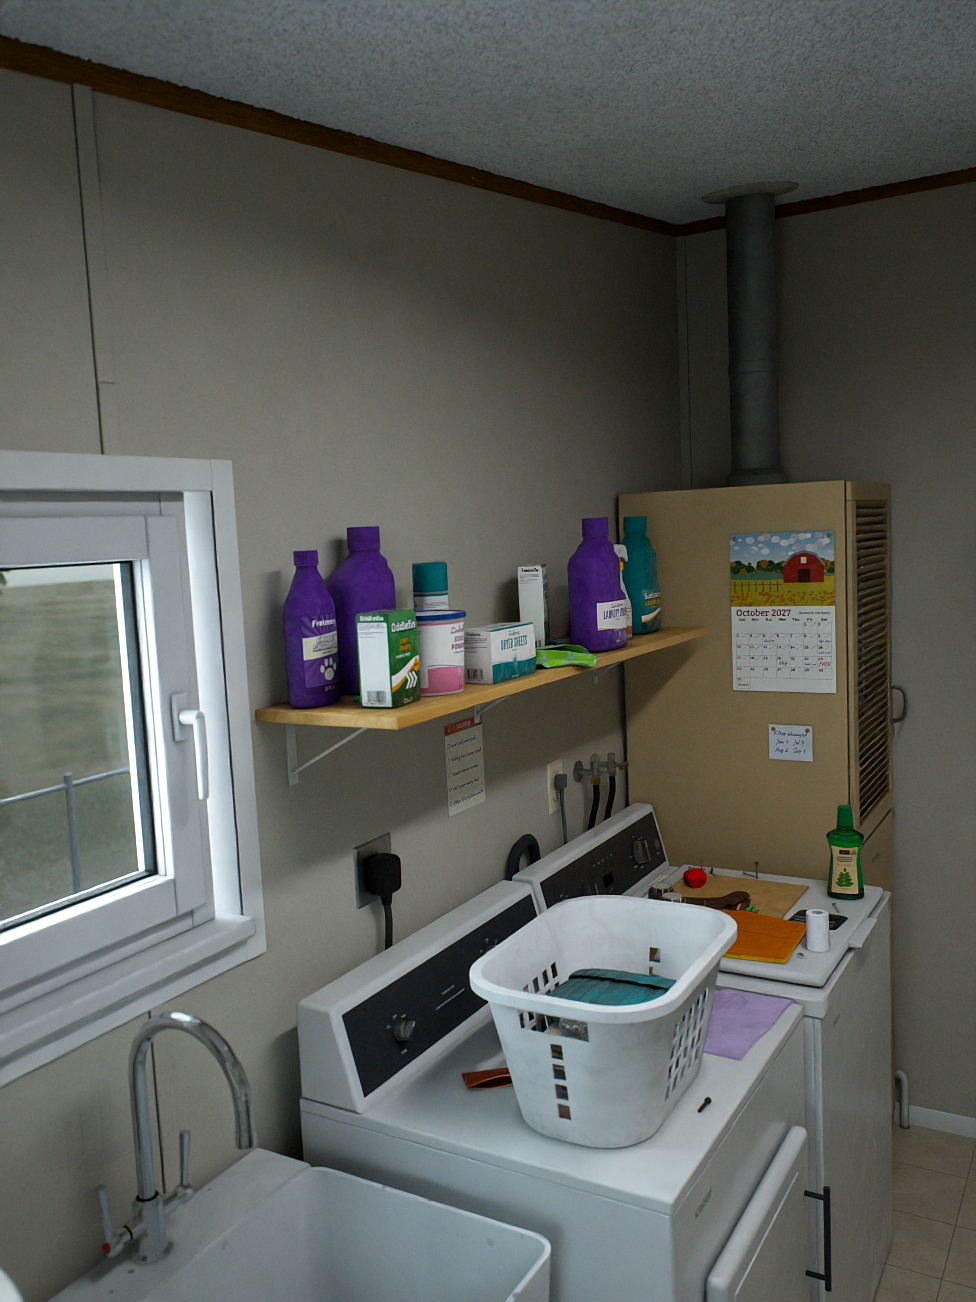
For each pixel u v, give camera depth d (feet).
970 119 7.775
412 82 5.629
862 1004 7.868
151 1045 5.254
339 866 6.484
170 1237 5.065
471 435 7.702
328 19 4.685
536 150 7.330
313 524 6.239
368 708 5.688
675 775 9.758
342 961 6.520
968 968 10.424
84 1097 4.923
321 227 6.266
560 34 5.170
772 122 7.249
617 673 9.924
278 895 6.024
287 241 6.019
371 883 6.664
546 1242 4.900
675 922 6.306
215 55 4.947
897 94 6.885
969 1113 10.574
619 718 9.976
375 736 6.775
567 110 6.458
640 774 9.927
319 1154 5.884
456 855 7.603
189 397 5.413
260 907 5.871
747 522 9.172
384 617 5.572
